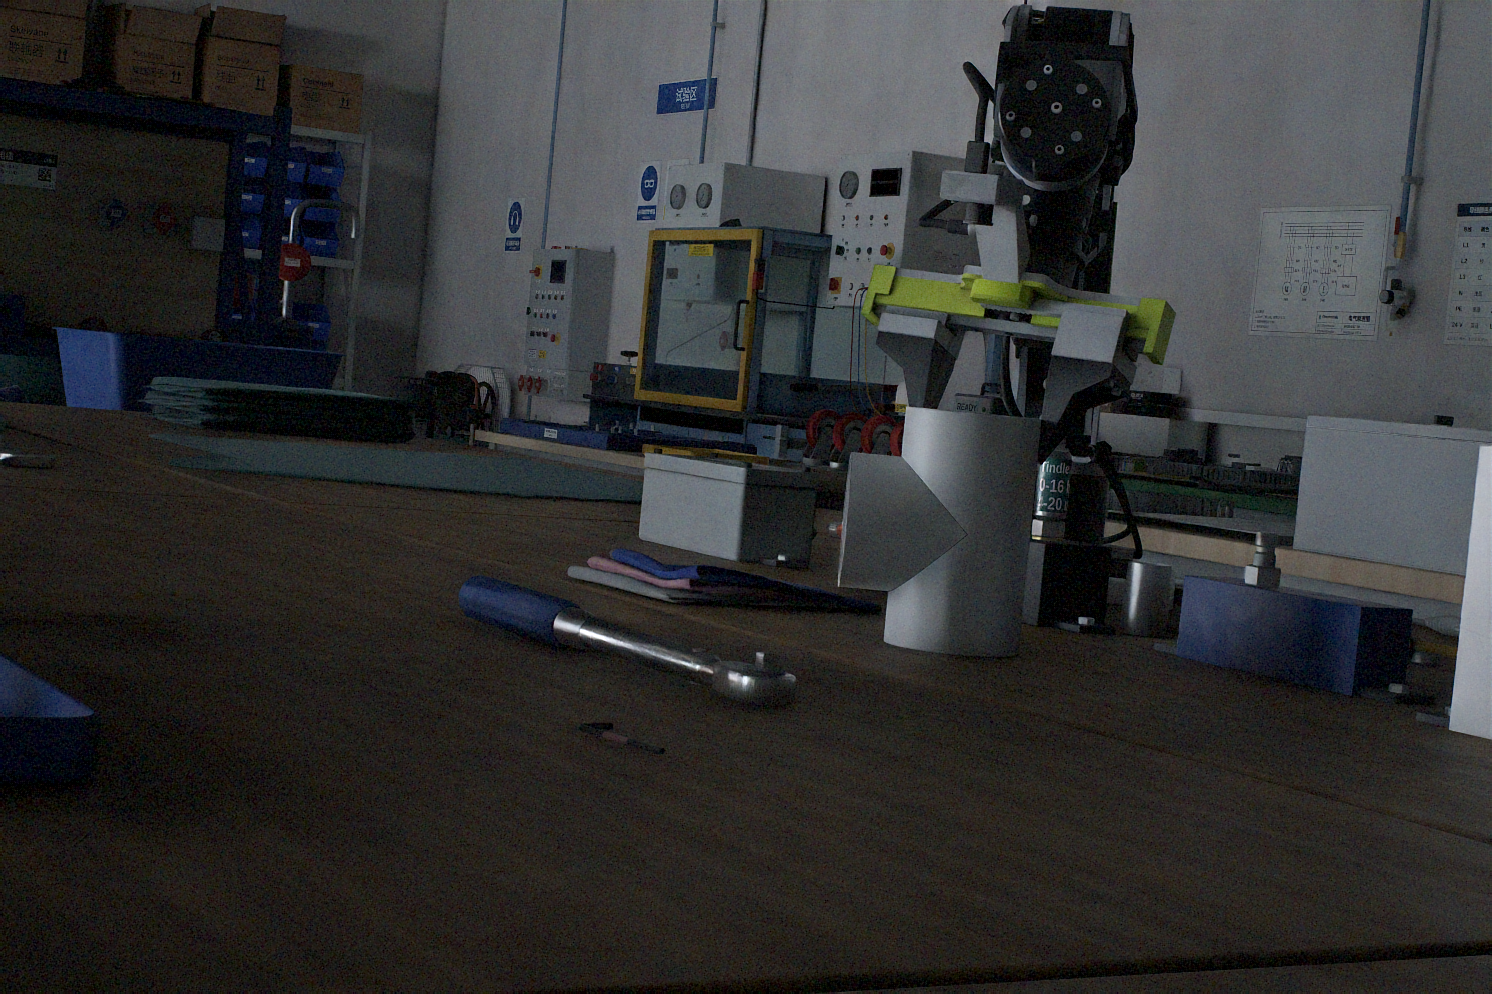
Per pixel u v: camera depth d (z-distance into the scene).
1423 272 7.275
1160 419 7.958
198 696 0.941
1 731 0.721
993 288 1.387
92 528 1.642
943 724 1.061
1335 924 0.709
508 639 1.226
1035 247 1.391
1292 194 7.789
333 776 0.796
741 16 11.005
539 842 0.720
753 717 1.028
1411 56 7.367
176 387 3.544
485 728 0.929
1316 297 7.665
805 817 0.803
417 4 13.973
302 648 1.115
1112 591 1.797
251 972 0.544
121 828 0.684
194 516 1.828
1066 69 1.350
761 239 9.090
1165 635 1.579
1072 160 1.340
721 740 0.954
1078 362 1.367
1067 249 1.394
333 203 7.801
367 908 0.615
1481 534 1.206
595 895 0.655
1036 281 1.379
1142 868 0.768
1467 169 7.145
